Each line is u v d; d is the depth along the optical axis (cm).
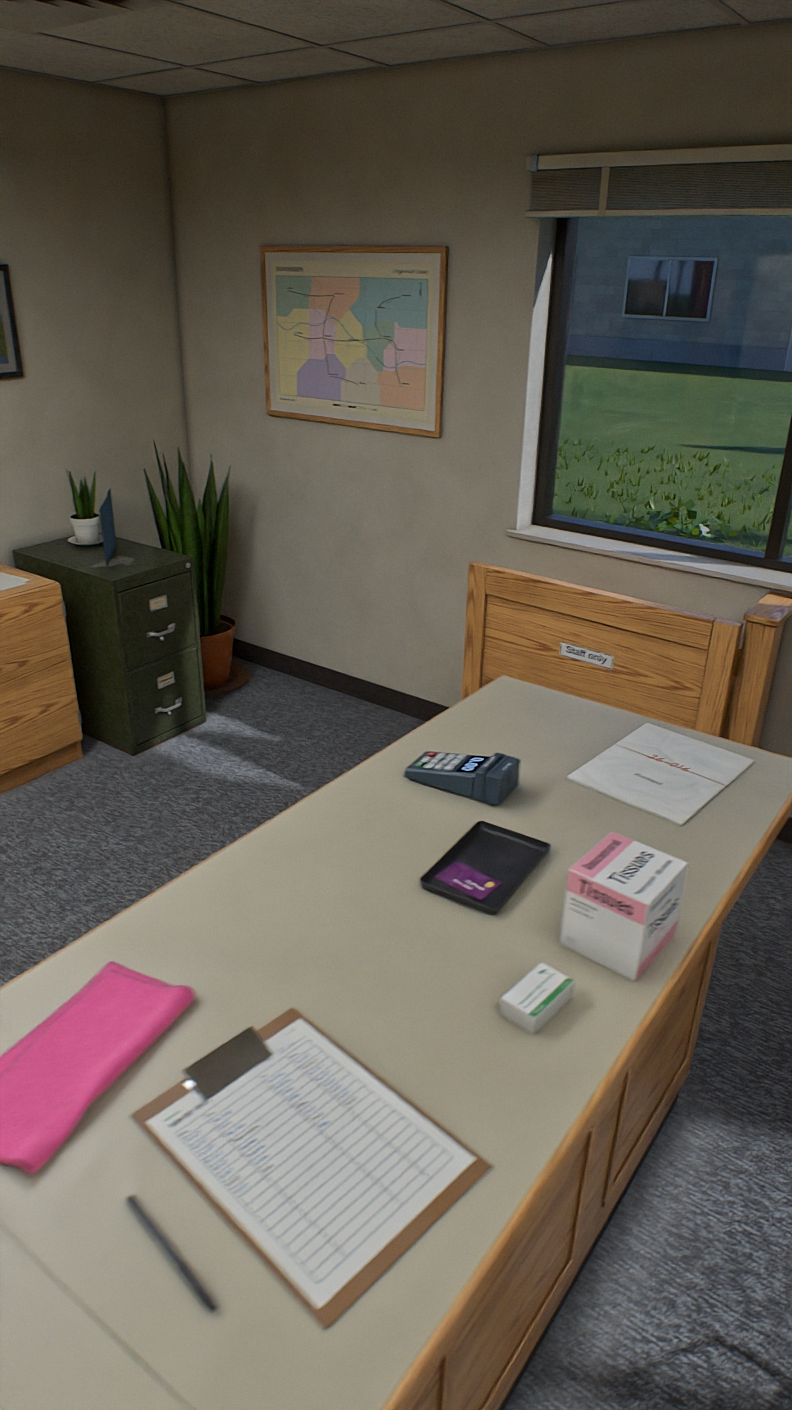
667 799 158.9
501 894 134.0
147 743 370.4
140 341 392.6
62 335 362.2
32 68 317.3
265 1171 91.8
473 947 123.8
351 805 156.0
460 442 342.5
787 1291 176.2
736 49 247.6
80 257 359.2
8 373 346.4
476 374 328.9
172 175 380.3
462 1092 101.7
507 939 125.4
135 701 359.0
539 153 288.9
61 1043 105.6
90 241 360.7
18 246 337.7
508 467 334.2
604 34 259.5
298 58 298.5
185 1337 77.3
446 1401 117.9
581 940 121.9
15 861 300.3
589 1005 114.3
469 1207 89.0
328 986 116.5
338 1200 89.1
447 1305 80.3
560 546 332.6
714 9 231.7
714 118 256.7
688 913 131.2
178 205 383.9
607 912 117.5
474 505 348.3
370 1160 93.2
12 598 317.2
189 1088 100.9
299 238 353.7
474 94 294.5
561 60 275.3
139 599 346.9
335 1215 87.6
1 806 330.6
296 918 128.6
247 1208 88.1
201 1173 91.4
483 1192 90.5
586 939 121.3
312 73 321.1
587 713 190.5
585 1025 111.2
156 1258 83.6
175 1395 73.2
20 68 317.3
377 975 118.5
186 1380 74.2
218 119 356.9
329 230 344.5
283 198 351.7
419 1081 103.0
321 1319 78.7
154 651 360.1
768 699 305.9
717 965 261.4
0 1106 97.2
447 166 308.4
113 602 338.4
